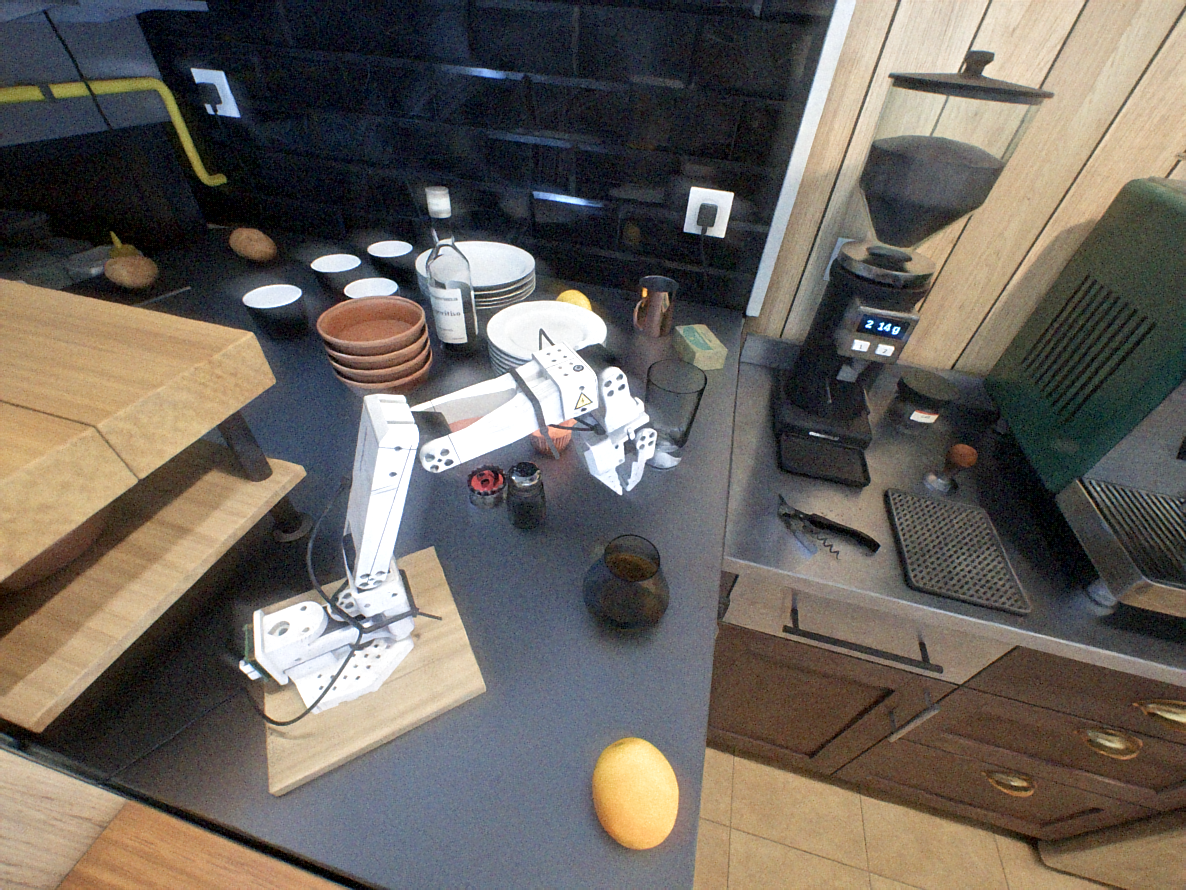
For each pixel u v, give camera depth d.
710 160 0.893
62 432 0.303
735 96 0.824
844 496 0.799
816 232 0.923
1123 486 0.689
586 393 0.340
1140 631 0.644
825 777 1.265
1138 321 0.640
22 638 0.348
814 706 0.986
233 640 0.359
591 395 0.343
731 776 1.253
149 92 1.005
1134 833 0.942
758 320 1.064
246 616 0.464
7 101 0.776
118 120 0.965
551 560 0.537
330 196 1.135
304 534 0.535
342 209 1.152
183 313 0.884
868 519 0.764
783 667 0.917
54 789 0.295
